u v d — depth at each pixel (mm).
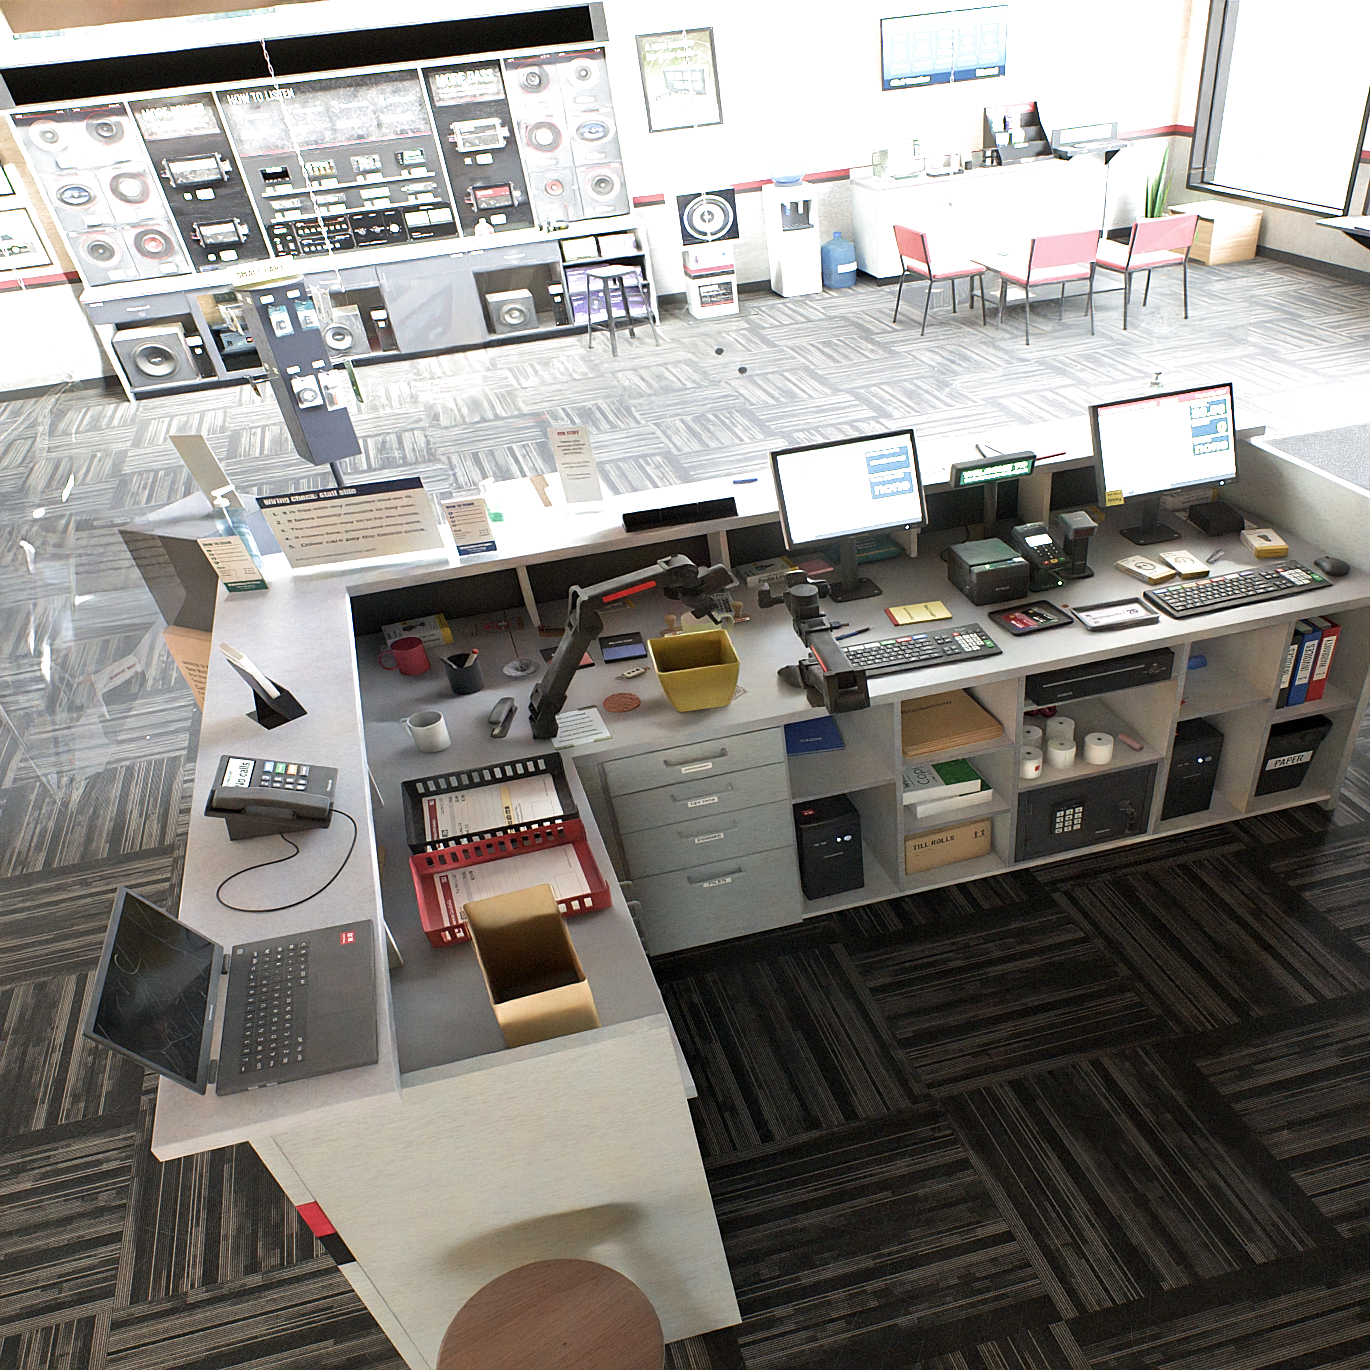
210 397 8802
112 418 8564
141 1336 2586
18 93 7677
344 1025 1799
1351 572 3262
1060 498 3775
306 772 2337
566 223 8855
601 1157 1986
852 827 3314
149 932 1830
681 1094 1929
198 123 8115
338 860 2169
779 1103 2960
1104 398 7080
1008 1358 2383
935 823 3331
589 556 3509
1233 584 3222
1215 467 3397
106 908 3844
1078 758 3410
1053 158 9973
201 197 8377
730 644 2929
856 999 3228
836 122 9381
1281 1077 2894
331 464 6365
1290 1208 2602
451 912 2390
